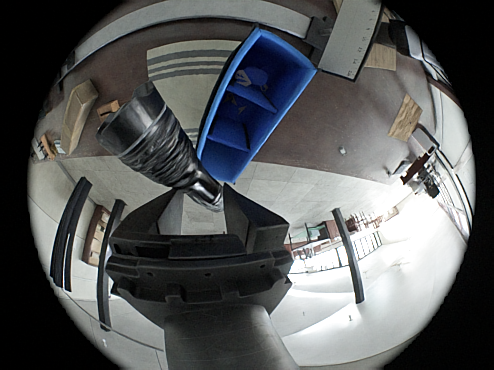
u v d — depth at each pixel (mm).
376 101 225
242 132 259
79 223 1182
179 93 215
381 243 6368
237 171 265
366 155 423
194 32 113
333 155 418
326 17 74
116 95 155
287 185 2053
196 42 132
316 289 4604
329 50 102
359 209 3938
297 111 284
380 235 6682
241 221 75
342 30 61
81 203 818
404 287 701
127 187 1648
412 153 401
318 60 166
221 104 243
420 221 3363
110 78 111
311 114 290
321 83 219
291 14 82
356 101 242
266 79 179
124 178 1466
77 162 862
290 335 1446
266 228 60
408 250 2337
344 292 2924
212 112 156
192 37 121
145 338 683
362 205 3618
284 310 3093
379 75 154
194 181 83
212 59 170
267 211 76
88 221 1544
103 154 270
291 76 152
